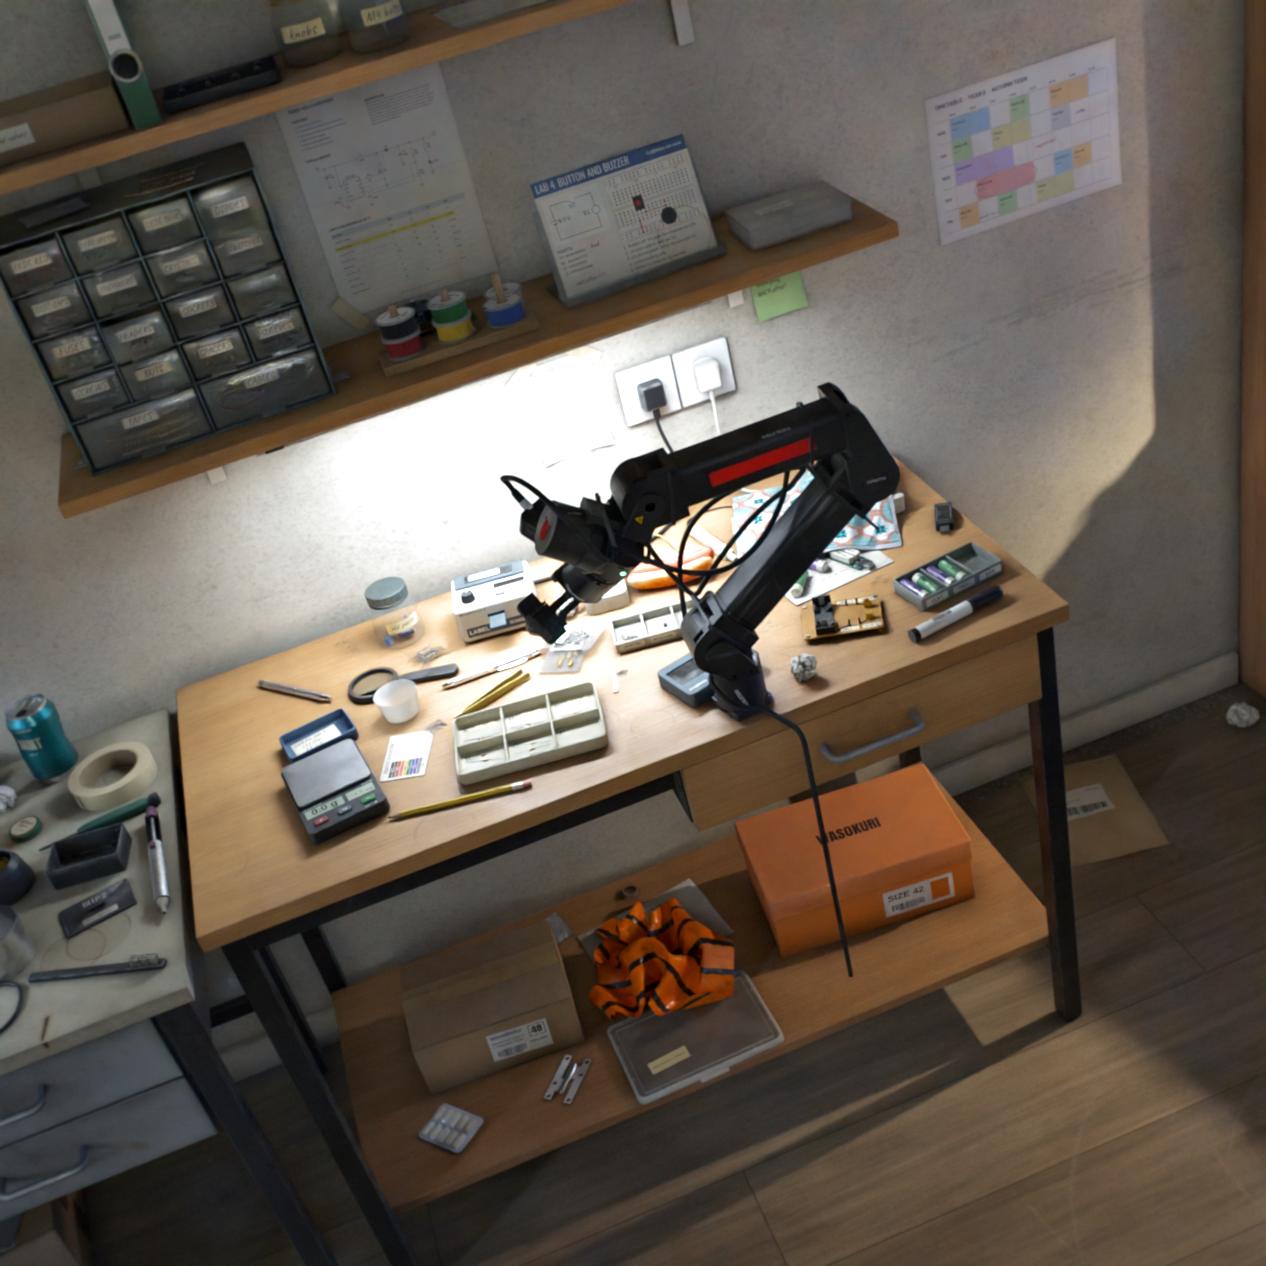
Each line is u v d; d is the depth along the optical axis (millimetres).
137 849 1841
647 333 2074
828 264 2106
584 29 1849
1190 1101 2065
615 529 1589
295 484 2026
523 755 1782
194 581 2050
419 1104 2161
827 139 2015
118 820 1892
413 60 1590
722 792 1780
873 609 1860
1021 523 2438
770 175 2016
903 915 2240
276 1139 2375
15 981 1685
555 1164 2216
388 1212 1978
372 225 1888
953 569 1878
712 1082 2094
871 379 2219
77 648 2047
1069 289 2247
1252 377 2394
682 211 1889
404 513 2096
